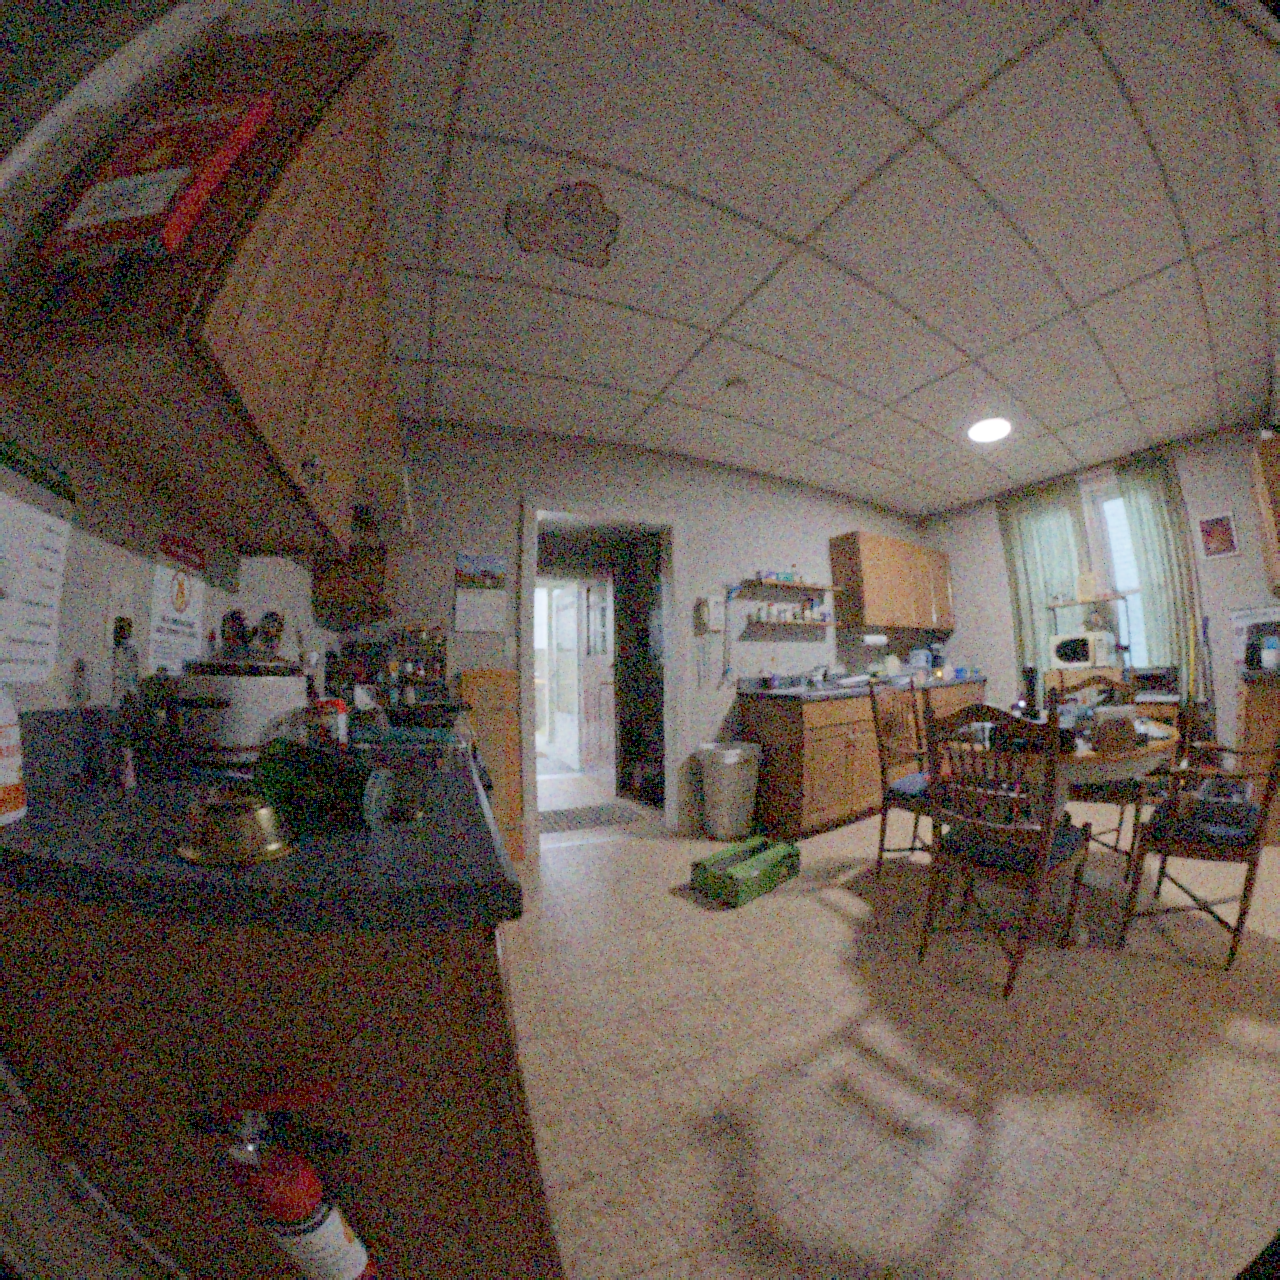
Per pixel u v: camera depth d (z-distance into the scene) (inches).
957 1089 24.39
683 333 72.62
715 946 59.67
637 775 160.99
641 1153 24.28
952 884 66.47
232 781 19.45
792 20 18.84
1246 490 53.33
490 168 37.85
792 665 131.94
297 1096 7.48
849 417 97.77
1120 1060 17.75
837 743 104.84
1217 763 61.05
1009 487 126.09
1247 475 52.32
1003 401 79.60
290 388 20.32
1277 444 32.86
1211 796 31.97
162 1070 6.79
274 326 16.15
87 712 15.04
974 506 143.05
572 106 30.56
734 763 105.70
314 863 12.34
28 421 9.29
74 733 13.76
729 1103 29.67
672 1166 22.70
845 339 70.25
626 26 21.22
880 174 35.62
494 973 12.67
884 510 157.62
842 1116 25.53
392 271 52.29
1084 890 49.95
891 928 57.23
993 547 136.69
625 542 195.53
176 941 8.44
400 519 56.55
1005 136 24.29
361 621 89.43
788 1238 14.21
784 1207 17.15
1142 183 19.82
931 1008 37.34
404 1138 9.92
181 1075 7.10
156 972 7.83
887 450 112.60
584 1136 26.19
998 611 135.39
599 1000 47.56
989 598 138.83
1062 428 83.76
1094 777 39.75
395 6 15.40
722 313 66.78
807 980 48.50
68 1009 5.58
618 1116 28.76
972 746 43.82
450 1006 11.69
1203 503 66.43
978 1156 16.20
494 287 59.30
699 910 71.51
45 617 12.34
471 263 53.56
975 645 144.09
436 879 12.61
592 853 99.54
